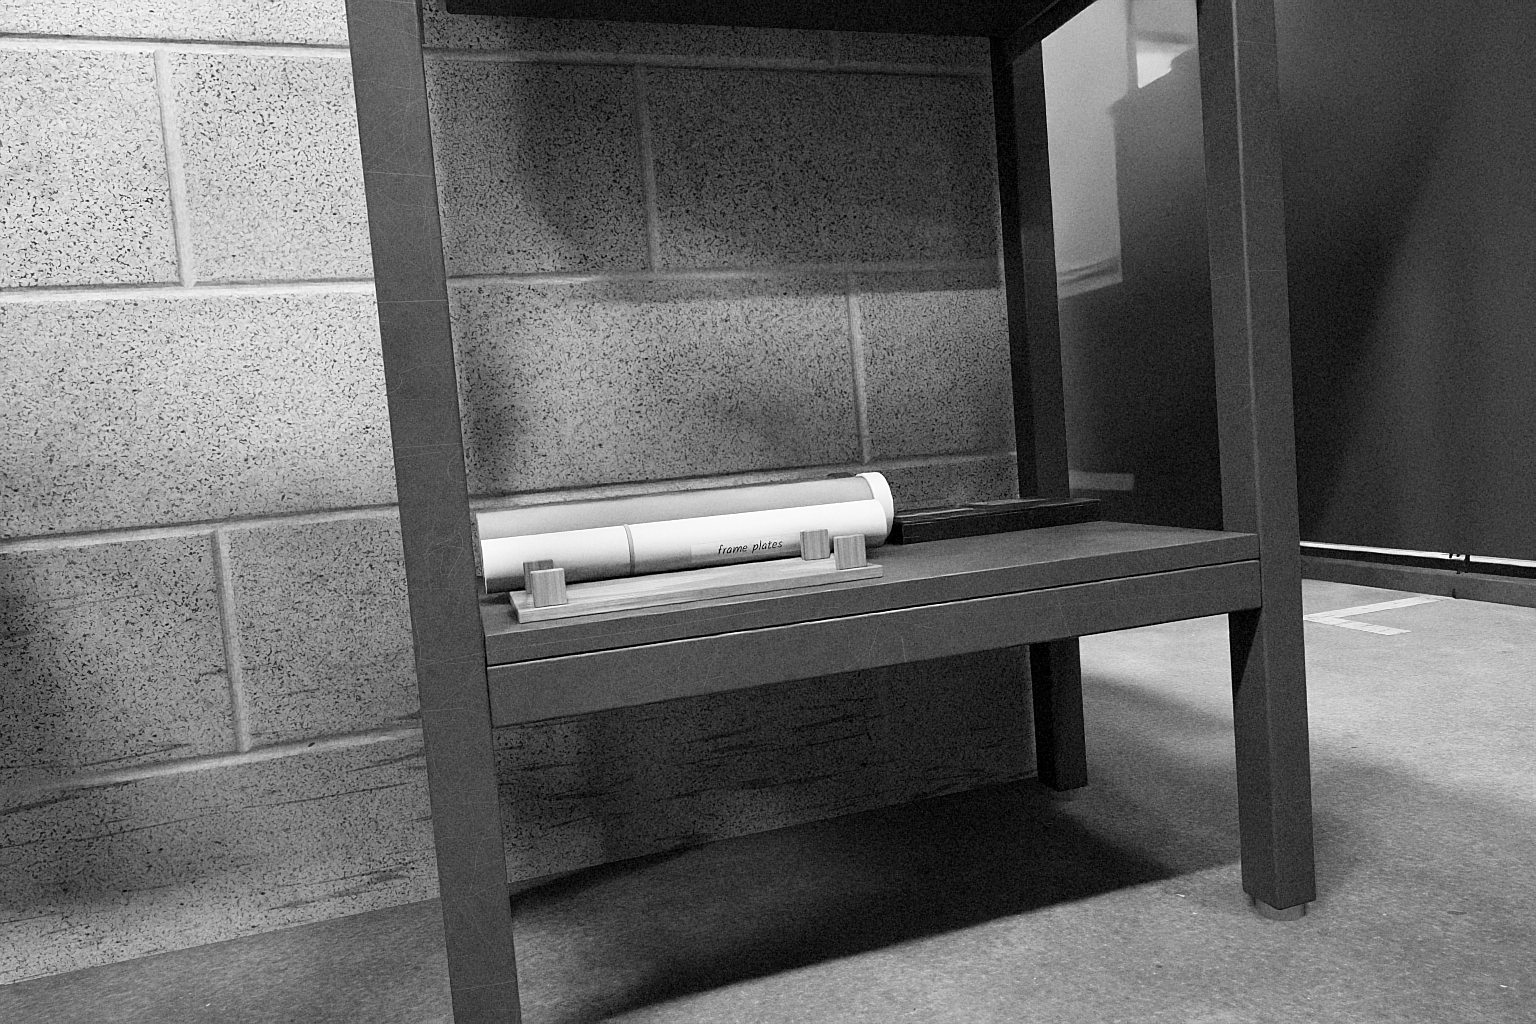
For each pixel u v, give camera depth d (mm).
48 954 834
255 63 855
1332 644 1588
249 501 866
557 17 810
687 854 976
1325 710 1258
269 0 856
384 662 903
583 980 757
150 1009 767
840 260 1019
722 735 1002
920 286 1046
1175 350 1252
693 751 993
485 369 920
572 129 934
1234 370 738
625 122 948
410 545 557
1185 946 735
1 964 826
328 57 871
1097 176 1364
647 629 598
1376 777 1026
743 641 616
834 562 705
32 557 820
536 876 952
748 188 987
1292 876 752
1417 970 680
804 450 1015
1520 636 1541
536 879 947
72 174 818
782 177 997
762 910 846
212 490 857
